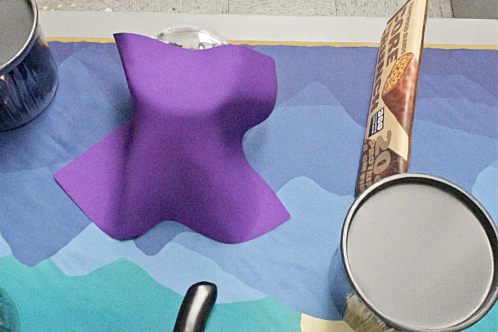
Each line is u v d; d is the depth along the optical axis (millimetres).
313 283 420
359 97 487
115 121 468
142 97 372
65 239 426
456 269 354
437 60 506
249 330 405
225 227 419
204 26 512
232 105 384
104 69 488
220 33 510
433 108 486
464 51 511
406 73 435
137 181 395
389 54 467
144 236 430
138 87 373
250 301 413
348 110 481
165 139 377
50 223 431
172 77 376
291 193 449
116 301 409
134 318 405
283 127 472
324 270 424
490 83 498
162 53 383
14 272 415
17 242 424
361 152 456
